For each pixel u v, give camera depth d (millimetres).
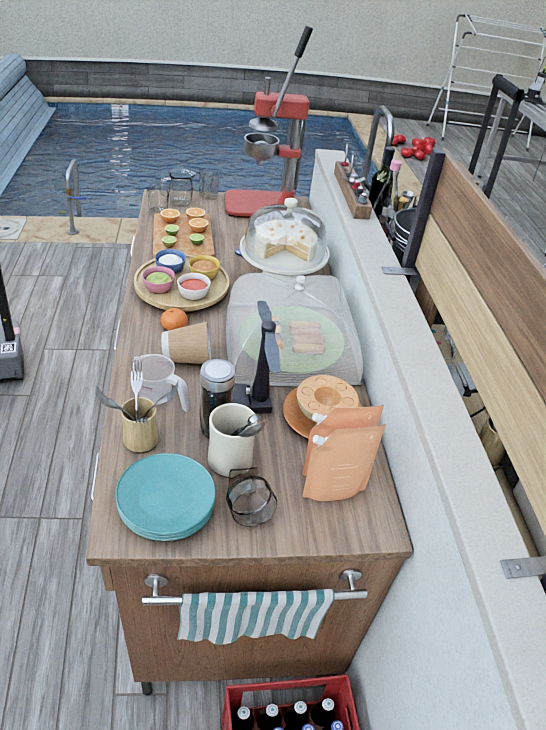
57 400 2376
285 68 5292
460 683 904
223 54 5152
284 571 1150
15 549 1854
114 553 1052
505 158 4648
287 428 1335
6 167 4158
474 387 1264
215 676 1510
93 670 1599
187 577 1134
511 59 5371
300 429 1318
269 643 1387
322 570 1163
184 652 1383
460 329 1257
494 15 5082
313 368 1471
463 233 1241
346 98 5562
